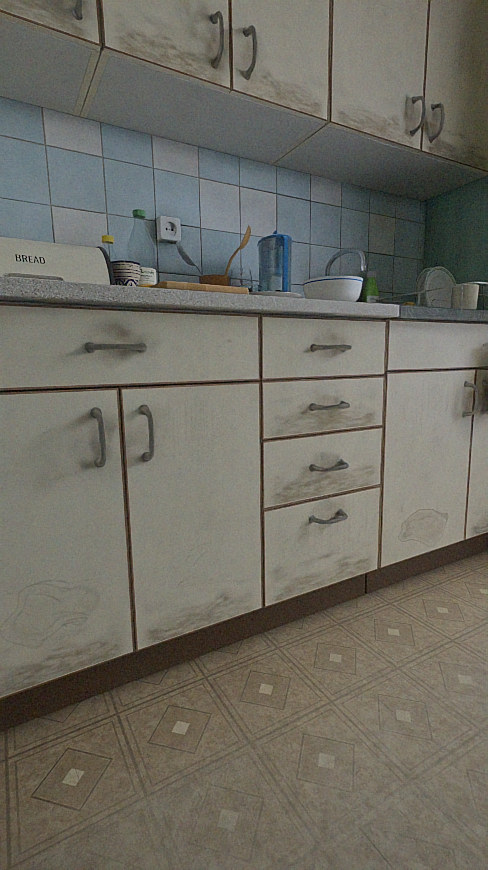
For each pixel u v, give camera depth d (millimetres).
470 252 1784
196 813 700
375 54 1331
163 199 1372
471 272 1788
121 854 645
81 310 786
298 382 1044
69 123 1220
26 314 744
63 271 1003
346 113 1308
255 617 1137
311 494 1109
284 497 1069
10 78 1069
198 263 1455
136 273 1117
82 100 1158
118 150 1290
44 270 983
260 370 993
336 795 724
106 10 966
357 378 1135
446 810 699
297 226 1626
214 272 1487
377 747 811
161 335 864
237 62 1124
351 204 1735
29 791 743
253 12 1128
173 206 1390
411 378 1236
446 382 1314
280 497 1063
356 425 1155
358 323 1112
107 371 822
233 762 786
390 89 1377
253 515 1030
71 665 863
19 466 770
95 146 1259
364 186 1751
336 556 1183
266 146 1413
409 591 1349
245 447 995
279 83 1189
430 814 693
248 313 973
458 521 1437
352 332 1106
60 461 802
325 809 702
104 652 893
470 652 1066
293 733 844
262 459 1022
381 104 1367
